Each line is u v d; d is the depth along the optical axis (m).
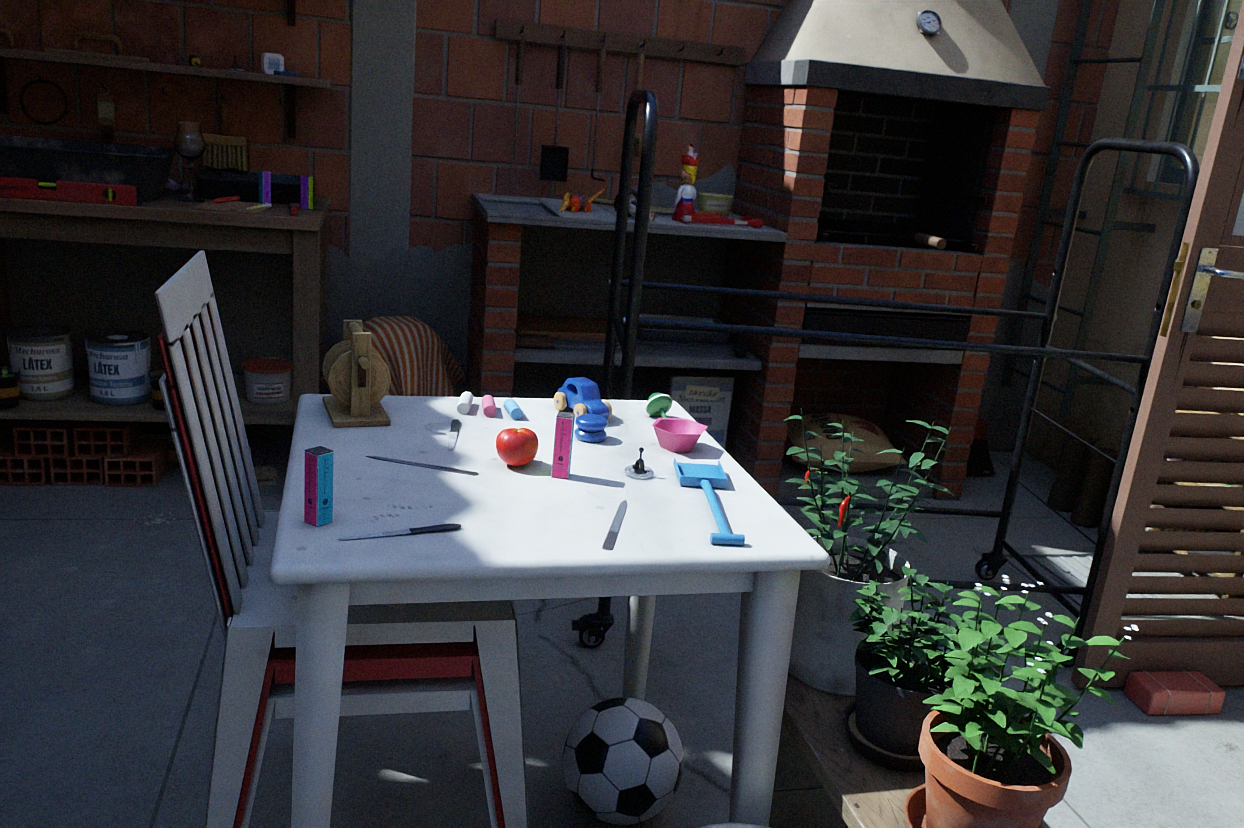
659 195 3.606
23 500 2.895
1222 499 2.346
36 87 3.083
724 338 3.533
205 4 3.122
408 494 1.388
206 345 1.447
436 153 3.400
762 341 3.352
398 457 1.521
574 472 1.531
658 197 3.607
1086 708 2.363
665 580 1.330
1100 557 2.450
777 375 3.319
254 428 3.541
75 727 1.948
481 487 1.438
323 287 3.365
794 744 1.638
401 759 1.949
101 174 2.762
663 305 3.735
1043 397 4.156
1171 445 2.268
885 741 1.377
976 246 3.349
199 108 3.201
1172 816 2.006
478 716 1.441
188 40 3.136
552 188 3.528
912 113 3.622
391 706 1.408
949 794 1.176
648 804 1.746
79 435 3.016
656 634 2.505
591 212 3.208
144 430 3.460
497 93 3.384
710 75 3.521
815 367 3.839
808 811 1.688
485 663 1.415
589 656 2.376
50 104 3.105
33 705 2.002
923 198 3.689
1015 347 2.277
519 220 2.969
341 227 3.404
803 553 1.326
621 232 2.596
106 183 2.778
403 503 1.357
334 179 3.356
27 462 2.977
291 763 1.907
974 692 1.136
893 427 3.911
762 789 1.449
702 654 2.432
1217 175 2.074
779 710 1.416
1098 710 2.359
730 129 3.598
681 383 3.392
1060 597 2.615
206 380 1.394
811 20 3.188
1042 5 3.706
